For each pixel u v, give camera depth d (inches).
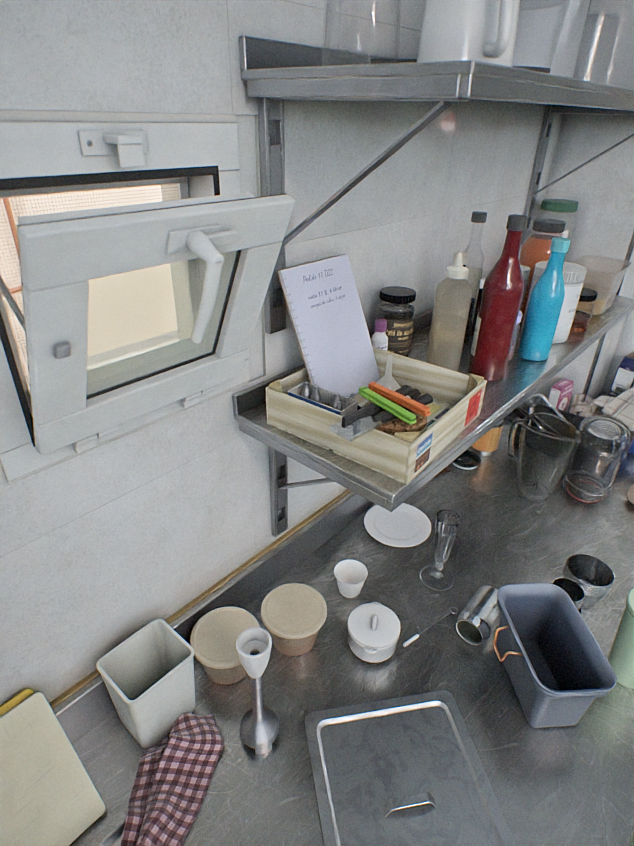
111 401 25.66
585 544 49.93
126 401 26.52
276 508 41.95
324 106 31.63
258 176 29.92
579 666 34.76
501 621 38.20
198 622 37.50
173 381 28.21
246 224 23.57
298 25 28.25
